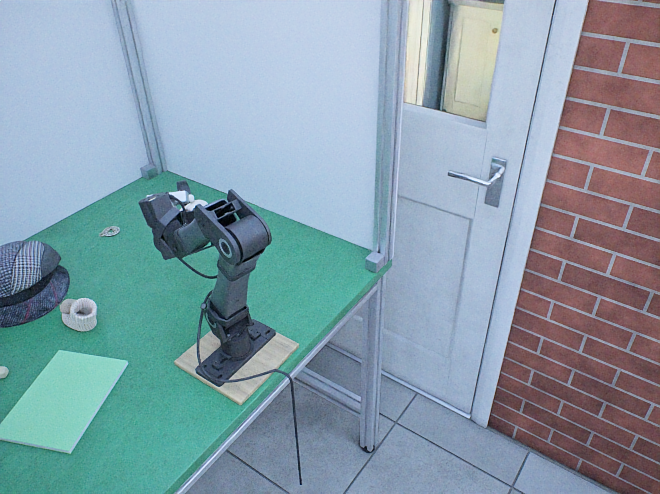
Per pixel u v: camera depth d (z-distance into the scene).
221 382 1.188
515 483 1.928
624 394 1.681
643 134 1.293
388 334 2.193
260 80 1.497
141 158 1.903
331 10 1.265
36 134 1.574
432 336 2.064
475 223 1.691
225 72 1.557
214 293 1.138
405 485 1.931
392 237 1.497
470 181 1.551
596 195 1.429
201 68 1.605
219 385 1.188
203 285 1.471
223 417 1.142
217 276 1.093
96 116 1.710
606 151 1.360
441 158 1.647
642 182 1.347
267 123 1.563
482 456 2.012
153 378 1.227
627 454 1.789
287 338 1.298
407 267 1.964
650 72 1.222
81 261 1.562
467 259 1.778
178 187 1.751
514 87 1.416
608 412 1.750
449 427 2.111
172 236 1.171
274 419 2.156
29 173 1.595
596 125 1.344
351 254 1.563
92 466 1.061
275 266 1.527
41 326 1.362
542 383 1.850
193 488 1.937
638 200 1.373
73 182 1.720
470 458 2.007
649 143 1.295
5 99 1.474
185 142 1.823
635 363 1.606
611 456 1.832
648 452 1.736
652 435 1.696
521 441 2.048
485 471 1.966
